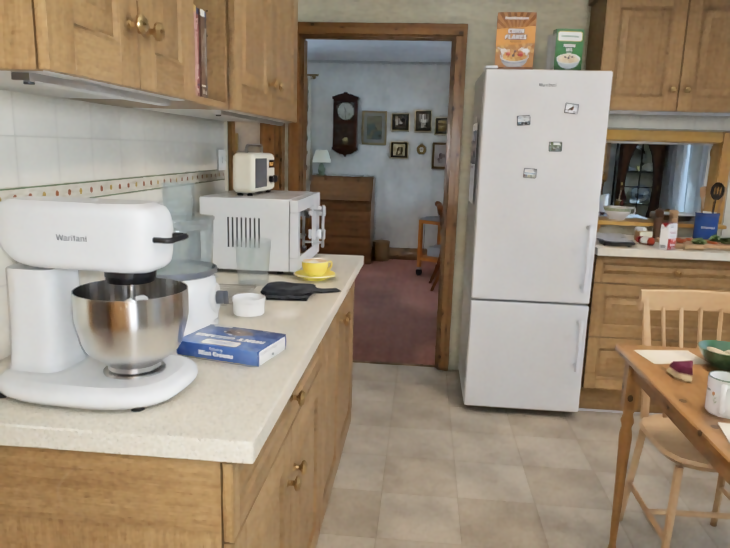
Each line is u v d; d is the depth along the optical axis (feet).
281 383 3.951
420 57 23.044
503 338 10.493
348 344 8.423
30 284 3.611
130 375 3.656
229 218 7.204
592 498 8.225
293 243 7.189
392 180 25.270
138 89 3.849
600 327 10.523
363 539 7.219
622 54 10.464
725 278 10.196
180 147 7.104
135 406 3.459
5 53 2.905
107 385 3.531
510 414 10.794
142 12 3.803
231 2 5.543
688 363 5.792
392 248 25.784
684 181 22.217
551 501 8.125
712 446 4.456
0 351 4.194
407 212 25.463
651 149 22.882
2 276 4.179
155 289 4.030
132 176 5.968
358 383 12.014
